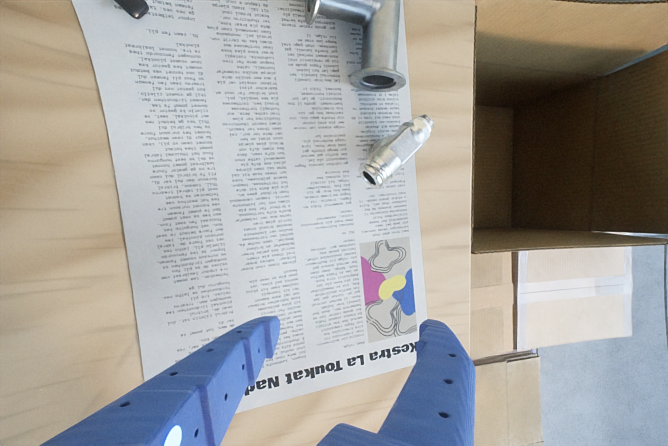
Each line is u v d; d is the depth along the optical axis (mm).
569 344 1393
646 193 596
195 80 249
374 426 307
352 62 285
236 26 256
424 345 91
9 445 232
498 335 864
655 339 1530
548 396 1369
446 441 60
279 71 267
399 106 300
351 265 293
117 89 235
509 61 580
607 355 1457
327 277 287
